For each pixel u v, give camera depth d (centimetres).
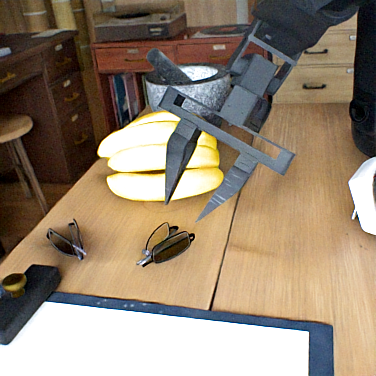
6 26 243.4
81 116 233.0
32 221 195.8
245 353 35.1
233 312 39.6
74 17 249.7
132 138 59.2
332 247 46.6
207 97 72.5
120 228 53.4
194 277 44.3
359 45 59.1
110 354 36.1
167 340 36.9
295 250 46.7
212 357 35.0
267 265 44.9
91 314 40.4
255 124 52.8
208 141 59.9
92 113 255.7
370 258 44.5
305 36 38.4
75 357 36.2
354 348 35.0
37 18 236.6
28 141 217.9
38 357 36.5
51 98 204.7
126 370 34.6
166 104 45.0
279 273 43.7
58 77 209.7
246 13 247.6
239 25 233.9
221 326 37.8
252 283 42.8
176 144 44.1
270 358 34.4
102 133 269.5
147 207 57.2
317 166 63.2
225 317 38.8
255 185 59.9
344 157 65.0
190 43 214.9
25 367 35.7
